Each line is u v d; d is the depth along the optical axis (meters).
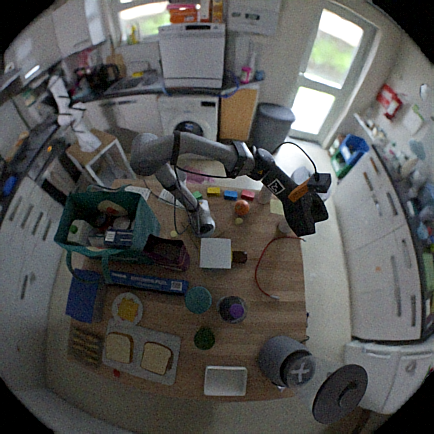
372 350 0.809
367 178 1.283
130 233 0.528
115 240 0.515
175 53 1.098
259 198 0.795
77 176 1.636
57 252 1.470
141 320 0.569
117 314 0.558
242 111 1.808
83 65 1.310
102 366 0.466
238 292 0.631
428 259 0.653
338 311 1.352
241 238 0.734
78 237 0.516
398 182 0.969
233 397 0.444
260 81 1.549
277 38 1.194
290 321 0.578
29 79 0.762
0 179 0.873
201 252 0.552
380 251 1.098
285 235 0.744
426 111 0.576
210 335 0.557
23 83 0.713
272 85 1.703
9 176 0.878
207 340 0.548
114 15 0.962
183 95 1.439
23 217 0.986
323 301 1.407
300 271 0.669
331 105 1.877
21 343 0.718
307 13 0.841
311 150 2.374
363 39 0.884
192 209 0.546
